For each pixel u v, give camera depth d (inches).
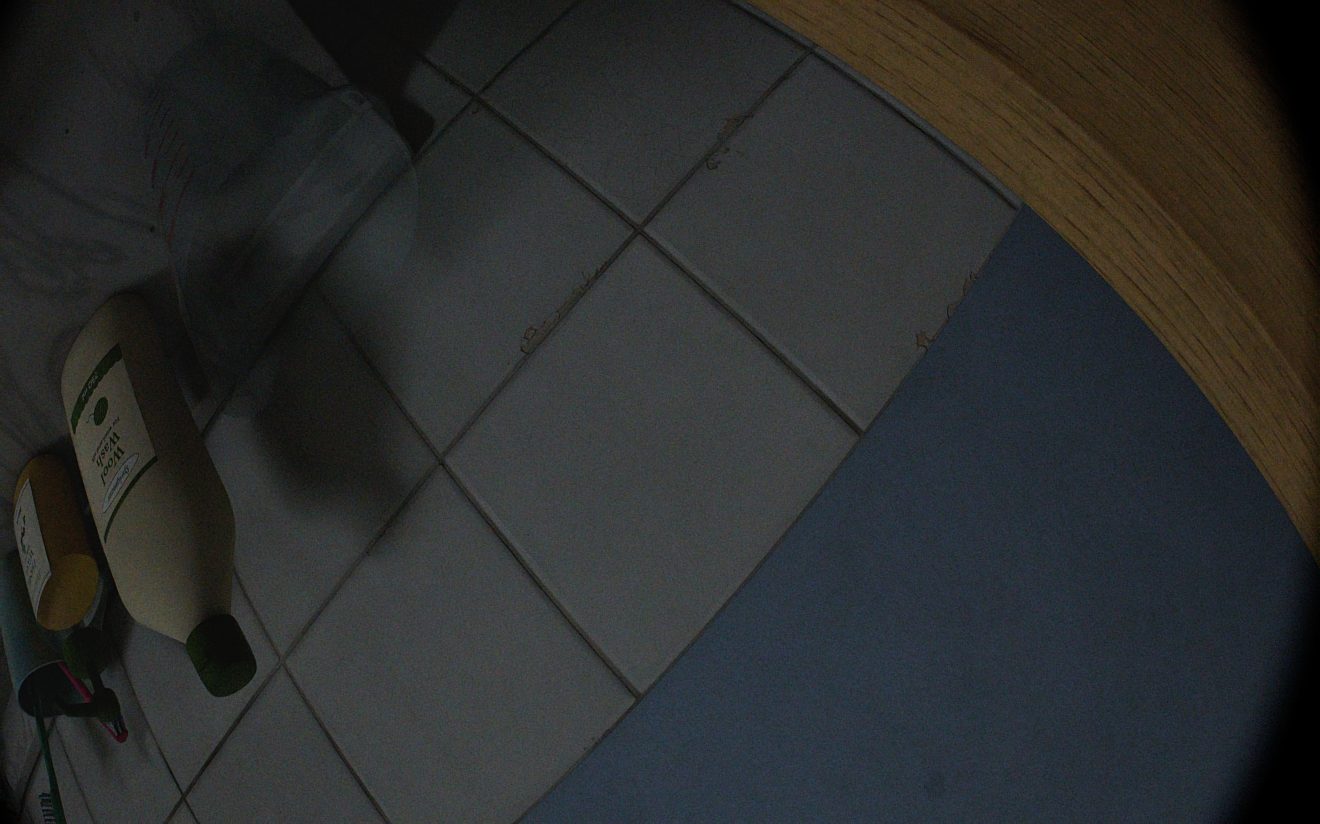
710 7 14.52
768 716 10.89
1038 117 5.51
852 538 11.32
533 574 12.19
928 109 6.94
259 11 11.05
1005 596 10.38
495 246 14.07
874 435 11.65
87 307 11.62
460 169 14.84
